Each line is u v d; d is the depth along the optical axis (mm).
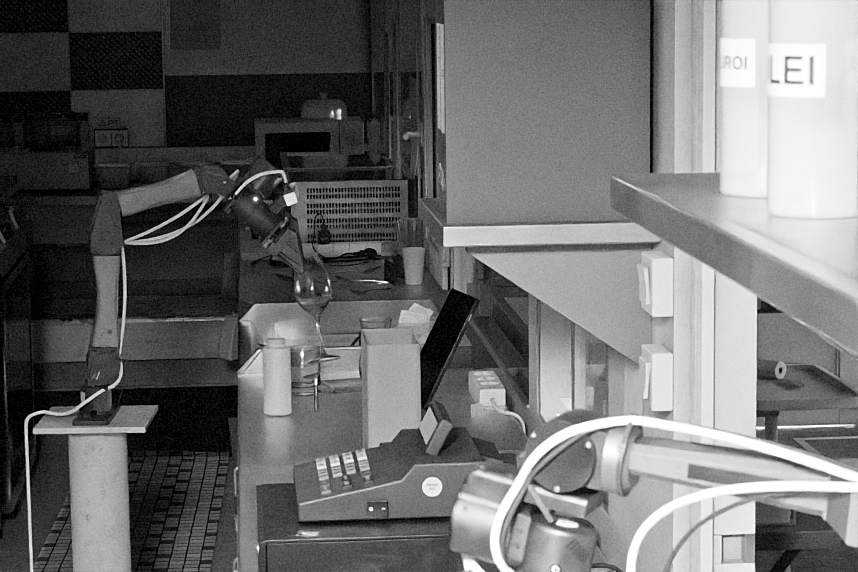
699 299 2829
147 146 9392
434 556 3022
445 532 3026
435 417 3175
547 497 1635
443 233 2937
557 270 3024
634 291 3038
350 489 3088
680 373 2901
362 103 9454
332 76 9426
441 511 3094
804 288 1174
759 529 3413
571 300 3032
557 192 2960
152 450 7719
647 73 2948
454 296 4339
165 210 9441
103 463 4427
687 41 2839
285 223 4484
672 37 2853
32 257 7614
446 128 2935
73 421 4378
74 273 9445
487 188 2951
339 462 3254
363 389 3998
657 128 2972
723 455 1579
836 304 1111
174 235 4520
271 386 4344
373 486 3081
